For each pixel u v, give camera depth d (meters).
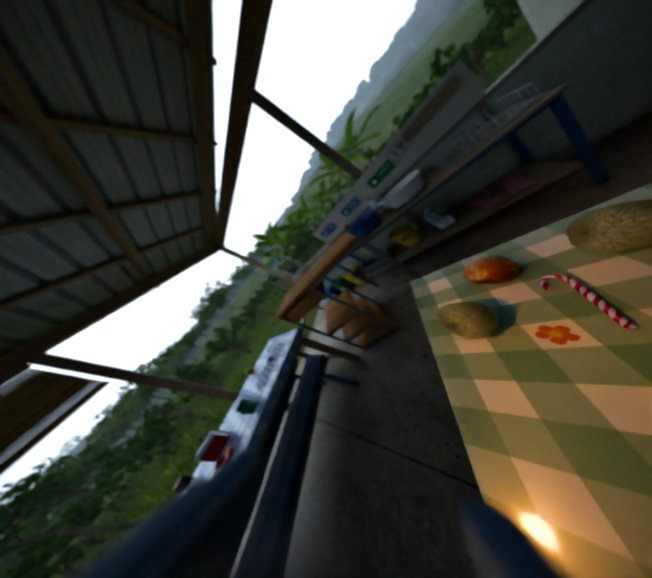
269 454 1.201
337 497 0.937
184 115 1.373
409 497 0.725
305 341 1.348
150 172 1.416
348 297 1.550
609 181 0.903
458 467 0.674
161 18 0.967
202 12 0.989
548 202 1.089
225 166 1.671
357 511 0.830
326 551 0.823
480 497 0.593
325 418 1.370
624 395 0.197
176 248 2.276
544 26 1.849
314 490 1.061
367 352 1.483
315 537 0.896
